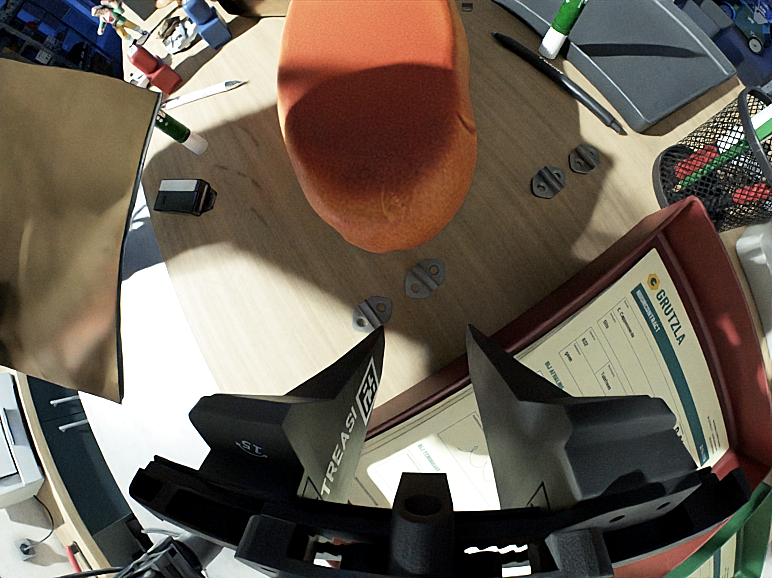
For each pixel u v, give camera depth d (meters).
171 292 0.321
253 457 0.058
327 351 0.194
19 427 0.389
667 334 0.145
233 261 0.211
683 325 0.142
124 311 0.342
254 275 0.207
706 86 0.132
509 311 0.173
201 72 0.234
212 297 0.214
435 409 0.175
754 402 0.101
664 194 0.143
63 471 0.460
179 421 0.315
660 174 0.143
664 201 0.144
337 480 0.076
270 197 0.206
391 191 0.114
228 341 0.210
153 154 0.240
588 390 0.155
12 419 0.377
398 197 0.115
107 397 0.086
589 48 0.158
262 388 0.203
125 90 0.051
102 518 0.485
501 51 0.176
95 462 0.578
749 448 0.107
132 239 0.343
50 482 0.400
